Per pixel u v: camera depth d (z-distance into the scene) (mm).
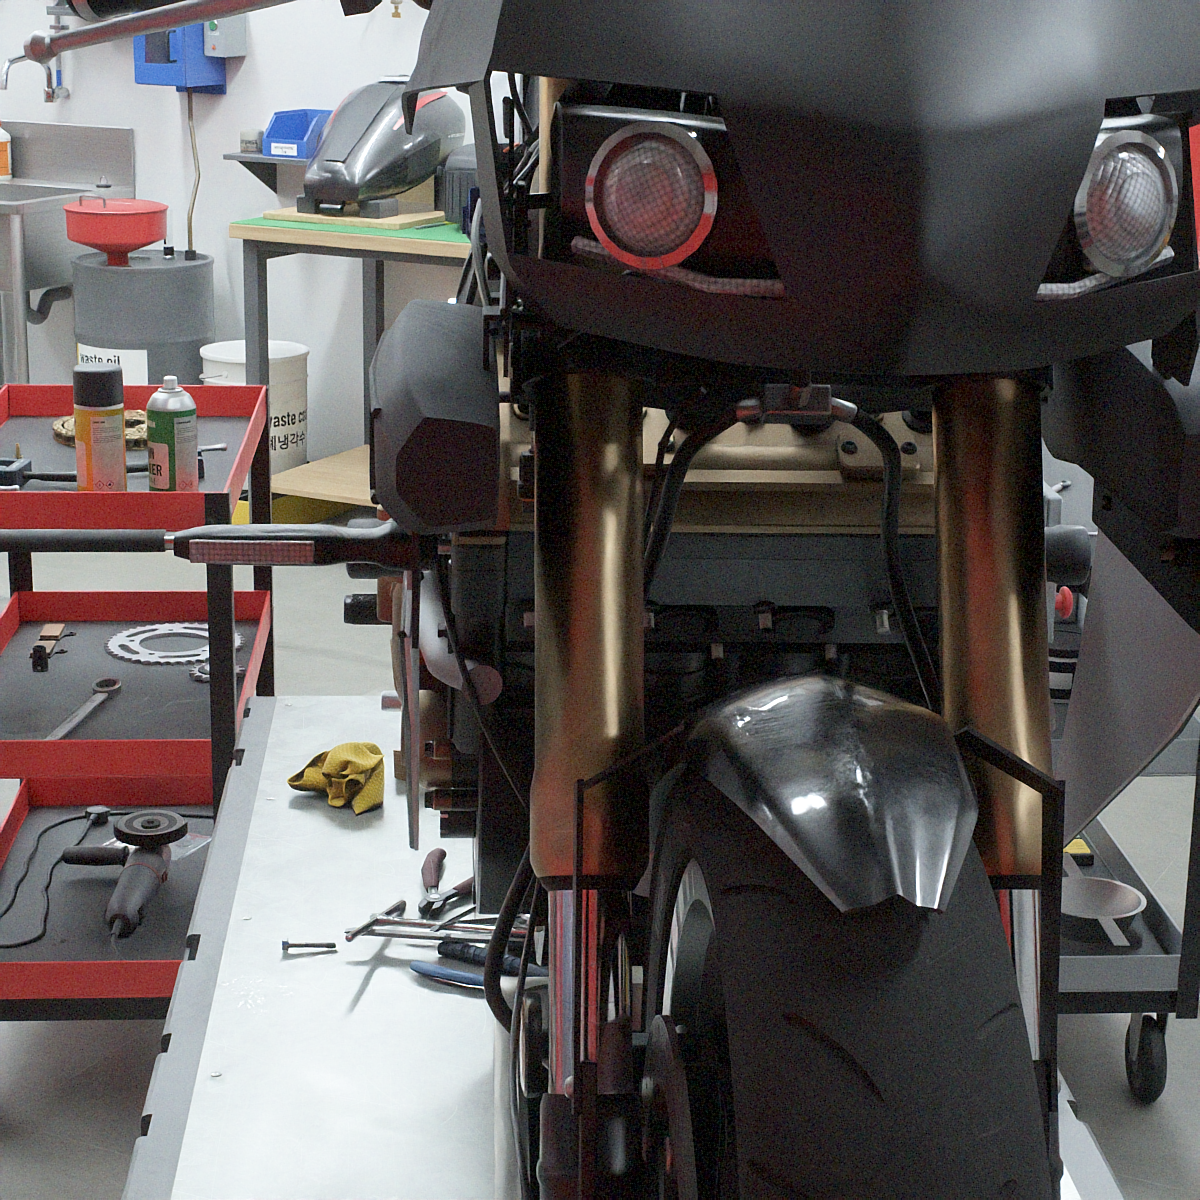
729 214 949
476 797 1685
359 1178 1901
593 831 1172
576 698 1186
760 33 947
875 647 1566
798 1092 925
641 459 1225
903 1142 905
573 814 1146
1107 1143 3411
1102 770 1344
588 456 1205
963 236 912
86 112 7131
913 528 1470
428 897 2416
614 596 1197
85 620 3983
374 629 5801
